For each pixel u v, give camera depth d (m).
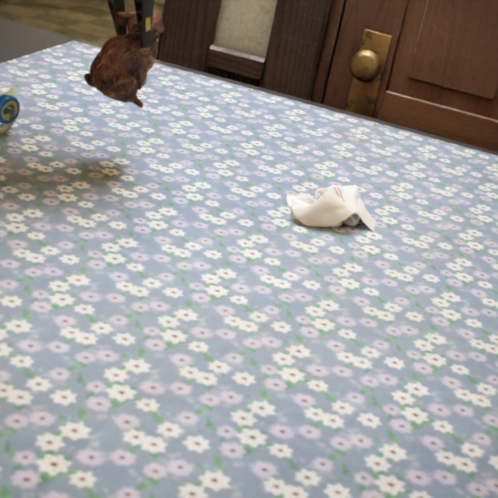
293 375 0.852
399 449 0.780
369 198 1.294
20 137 1.251
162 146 1.323
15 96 1.247
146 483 0.683
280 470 0.726
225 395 0.803
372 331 0.954
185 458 0.717
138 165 1.241
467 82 1.820
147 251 1.020
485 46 1.793
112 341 0.846
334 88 1.889
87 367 0.802
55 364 0.796
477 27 1.788
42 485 0.660
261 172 1.305
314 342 0.912
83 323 0.864
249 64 1.902
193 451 0.727
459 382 0.896
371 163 1.430
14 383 0.761
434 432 0.812
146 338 0.861
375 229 1.198
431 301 1.042
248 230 1.121
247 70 1.906
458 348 0.957
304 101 1.672
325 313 0.970
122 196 1.140
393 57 1.843
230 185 1.239
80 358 0.812
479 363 0.937
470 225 1.275
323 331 0.935
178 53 1.935
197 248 1.050
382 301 1.019
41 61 1.583
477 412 0.854
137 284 0.950
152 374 0.811
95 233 1.036
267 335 0.907
